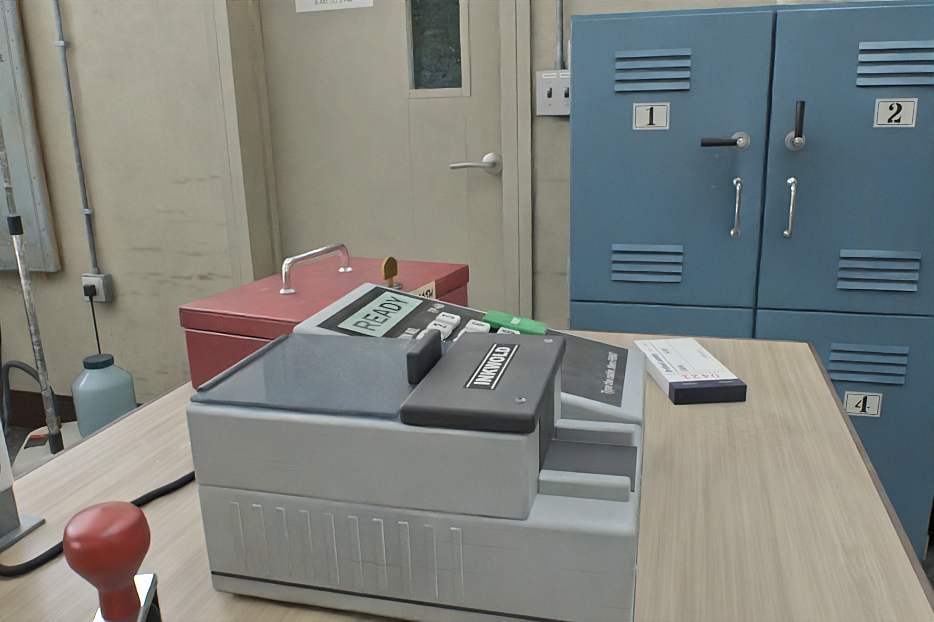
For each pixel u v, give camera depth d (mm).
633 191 1578
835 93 1421
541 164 2064
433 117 2270
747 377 693
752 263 1548
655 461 538
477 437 333
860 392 1552
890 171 1430
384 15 2230
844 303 1517
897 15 1357
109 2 2306
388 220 2400
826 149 1452
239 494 374
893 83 1385
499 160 2239
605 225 1613
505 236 2134
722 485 501
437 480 344
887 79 1389
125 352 2653
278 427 357
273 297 702
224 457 370
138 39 2311
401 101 2285
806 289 1531
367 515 358
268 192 2446
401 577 363
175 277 2506
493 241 2320
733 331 1595
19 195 2534
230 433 366
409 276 772
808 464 524
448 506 346
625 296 1641
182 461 559
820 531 442
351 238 2453
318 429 352
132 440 597
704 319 1606
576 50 1535
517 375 371
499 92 2195
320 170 2421
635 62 1508
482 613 356
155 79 2331
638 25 1489
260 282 766
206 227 2420
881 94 1399
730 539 438
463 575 354
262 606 391
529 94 2011
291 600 385
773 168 1488
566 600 344
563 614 346
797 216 1499
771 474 513
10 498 458
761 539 437
